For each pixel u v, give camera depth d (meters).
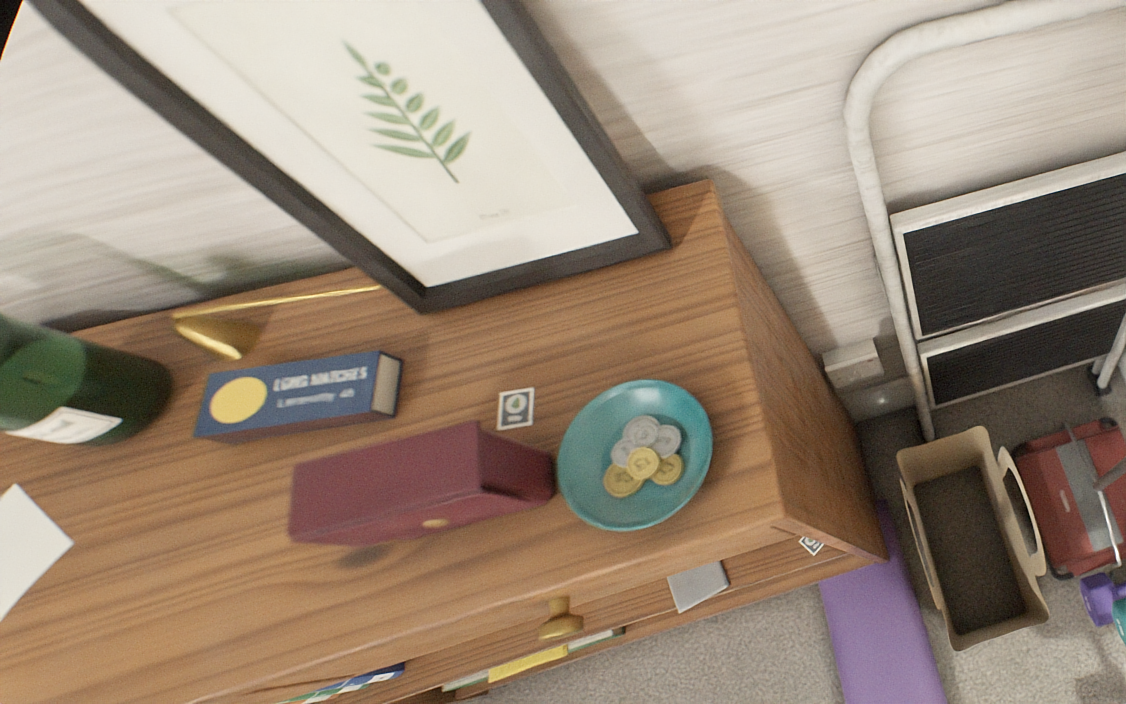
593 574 0.417
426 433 0.374
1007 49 0.521
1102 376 1.216
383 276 0.443
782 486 0.446
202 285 0.501
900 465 1.011
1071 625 1.146
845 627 1.092
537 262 0.474
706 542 0.426
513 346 0.473
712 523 0.427
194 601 0.415
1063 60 0.552
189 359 0.472
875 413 1.268
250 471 0.443
